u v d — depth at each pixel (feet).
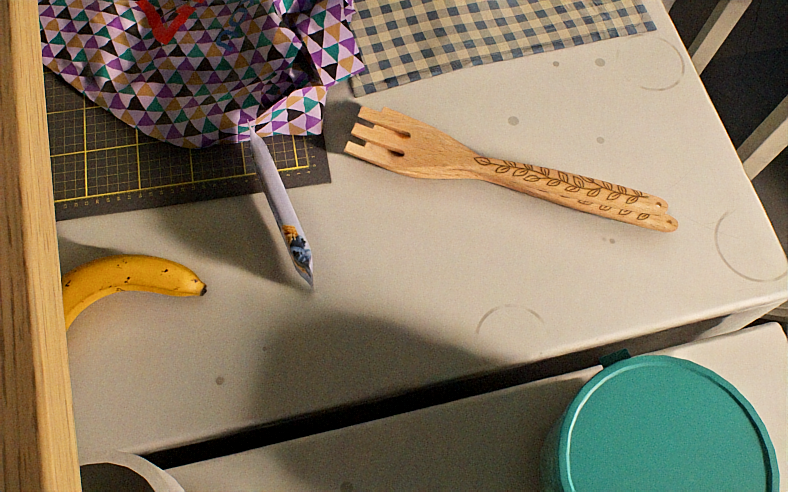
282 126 2.383
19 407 0.625
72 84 2.426
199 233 2.273
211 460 2.008
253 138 2.193
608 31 2.624
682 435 1.736
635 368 1.795
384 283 2.234
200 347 2.137
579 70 2.562
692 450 1.724
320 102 2.381
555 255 2.290
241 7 2.417
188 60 2.416
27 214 0.695
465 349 2.165
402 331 2.179
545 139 2.449
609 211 2.252
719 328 2.507
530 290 2.243
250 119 2.244
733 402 1.771
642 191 2.389
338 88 2.494
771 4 6.894
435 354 2.156
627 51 2.602
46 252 0.722
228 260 2.243
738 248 2.324
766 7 6.877
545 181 2.245
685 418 1.752
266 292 2.209
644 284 2.265
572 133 2.462
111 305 2.175
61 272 2.208
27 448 0.612
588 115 2.492
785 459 2.059
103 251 2.239
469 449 2.040
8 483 0.601
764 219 2.367
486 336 2.183
